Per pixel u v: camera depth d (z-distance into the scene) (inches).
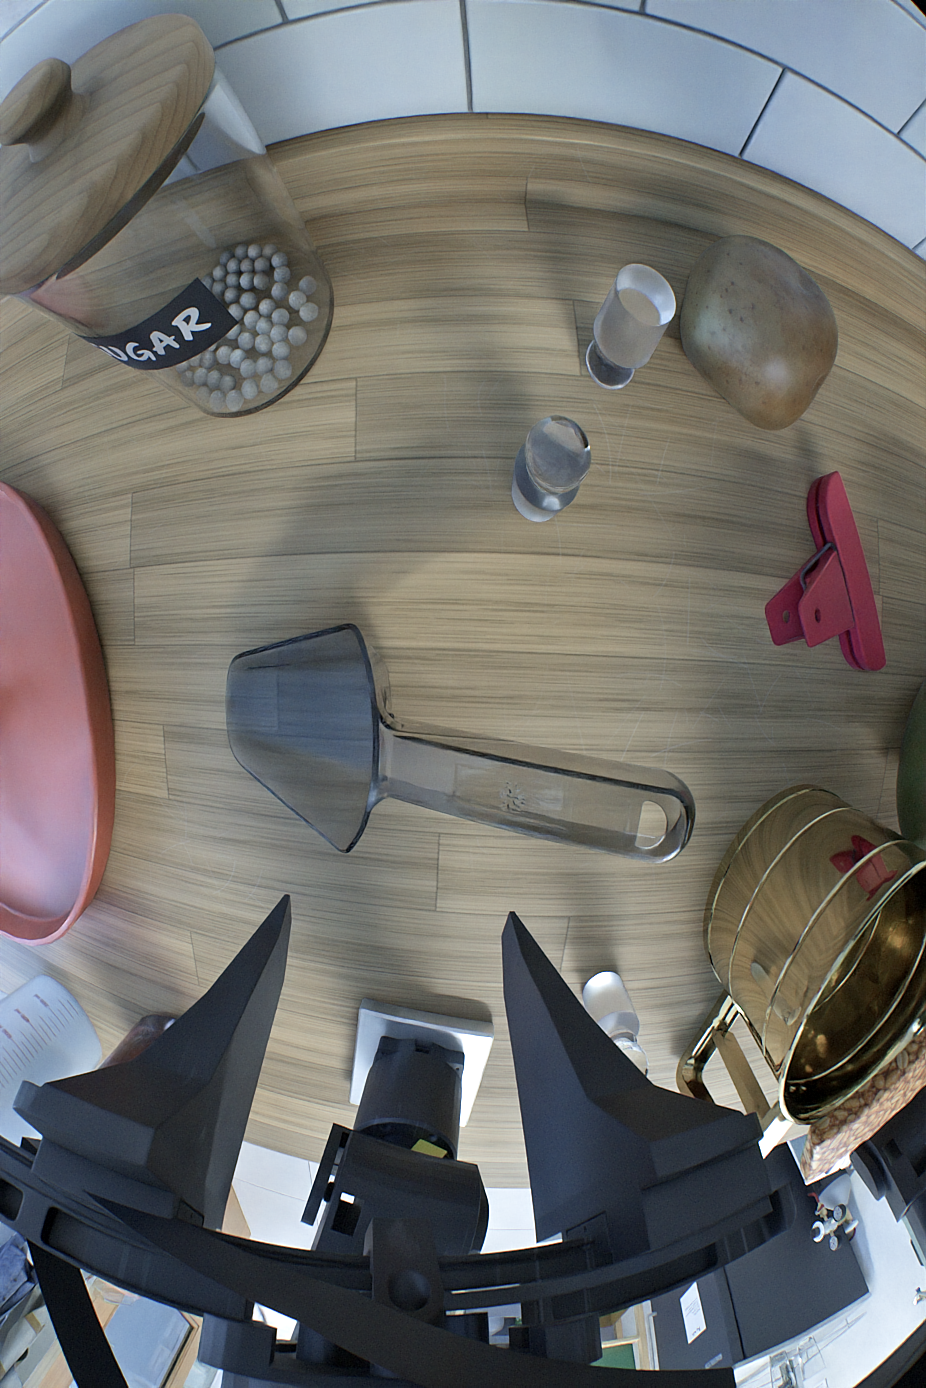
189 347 6.41
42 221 3.17
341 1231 6.13
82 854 11.49
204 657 10.32
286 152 6.74
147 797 11.10
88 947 12.44
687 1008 8.96
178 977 11.69
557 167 6.45
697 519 7.95
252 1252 2.07
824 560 6.70
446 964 10.01
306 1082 11.29
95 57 2.79
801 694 7.76
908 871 3.82
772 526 7.56
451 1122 7.97
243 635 10.07
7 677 11.28
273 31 3.95
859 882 4.69
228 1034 3.22
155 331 5.71
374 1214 5.18
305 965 10.74
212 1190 2.78
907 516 6.43
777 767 8.04
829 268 5.73
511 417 8.50
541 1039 3.67
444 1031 9.69
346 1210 6.60
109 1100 2.13
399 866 9.95
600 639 8.65
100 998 12.70
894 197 2.80
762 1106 5.81
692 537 8.02
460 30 3.98
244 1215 63.90
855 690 7.37
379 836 9.96
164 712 10.70
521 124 5.80
